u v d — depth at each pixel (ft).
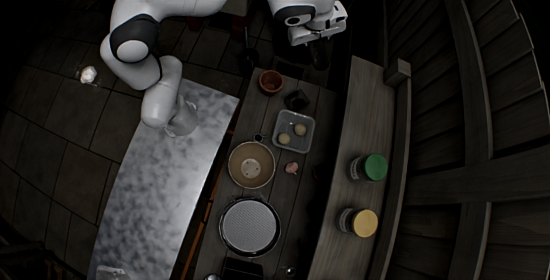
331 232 2.268
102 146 5.833
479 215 1.141
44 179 5.261
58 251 4.772
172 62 2.380
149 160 3.294
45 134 5.613
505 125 1.148
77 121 5.894
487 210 1.094
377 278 1.915
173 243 3.033
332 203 2.347
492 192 1.085
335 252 2.217
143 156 3.297
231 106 3.649
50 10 6.823
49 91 5.979
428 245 1.651
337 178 2.419
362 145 2.545
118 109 6.163
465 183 1.377
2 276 2.350
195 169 3.348
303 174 3.454
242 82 6.807
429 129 2.129
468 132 1.471
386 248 1.990
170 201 3.186
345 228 2.047
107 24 6.861
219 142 3.489
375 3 4.545
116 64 1.606
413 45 2.742
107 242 2.874
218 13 7.382
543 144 0.786
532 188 0.761
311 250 3.178
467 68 1.571
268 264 3.066
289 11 1.775
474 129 1.406
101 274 2.534
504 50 1.183
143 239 2.983
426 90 2.344
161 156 3.333
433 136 2.045
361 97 2.699
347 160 2.481
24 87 5.853
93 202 5.395
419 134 2.291
